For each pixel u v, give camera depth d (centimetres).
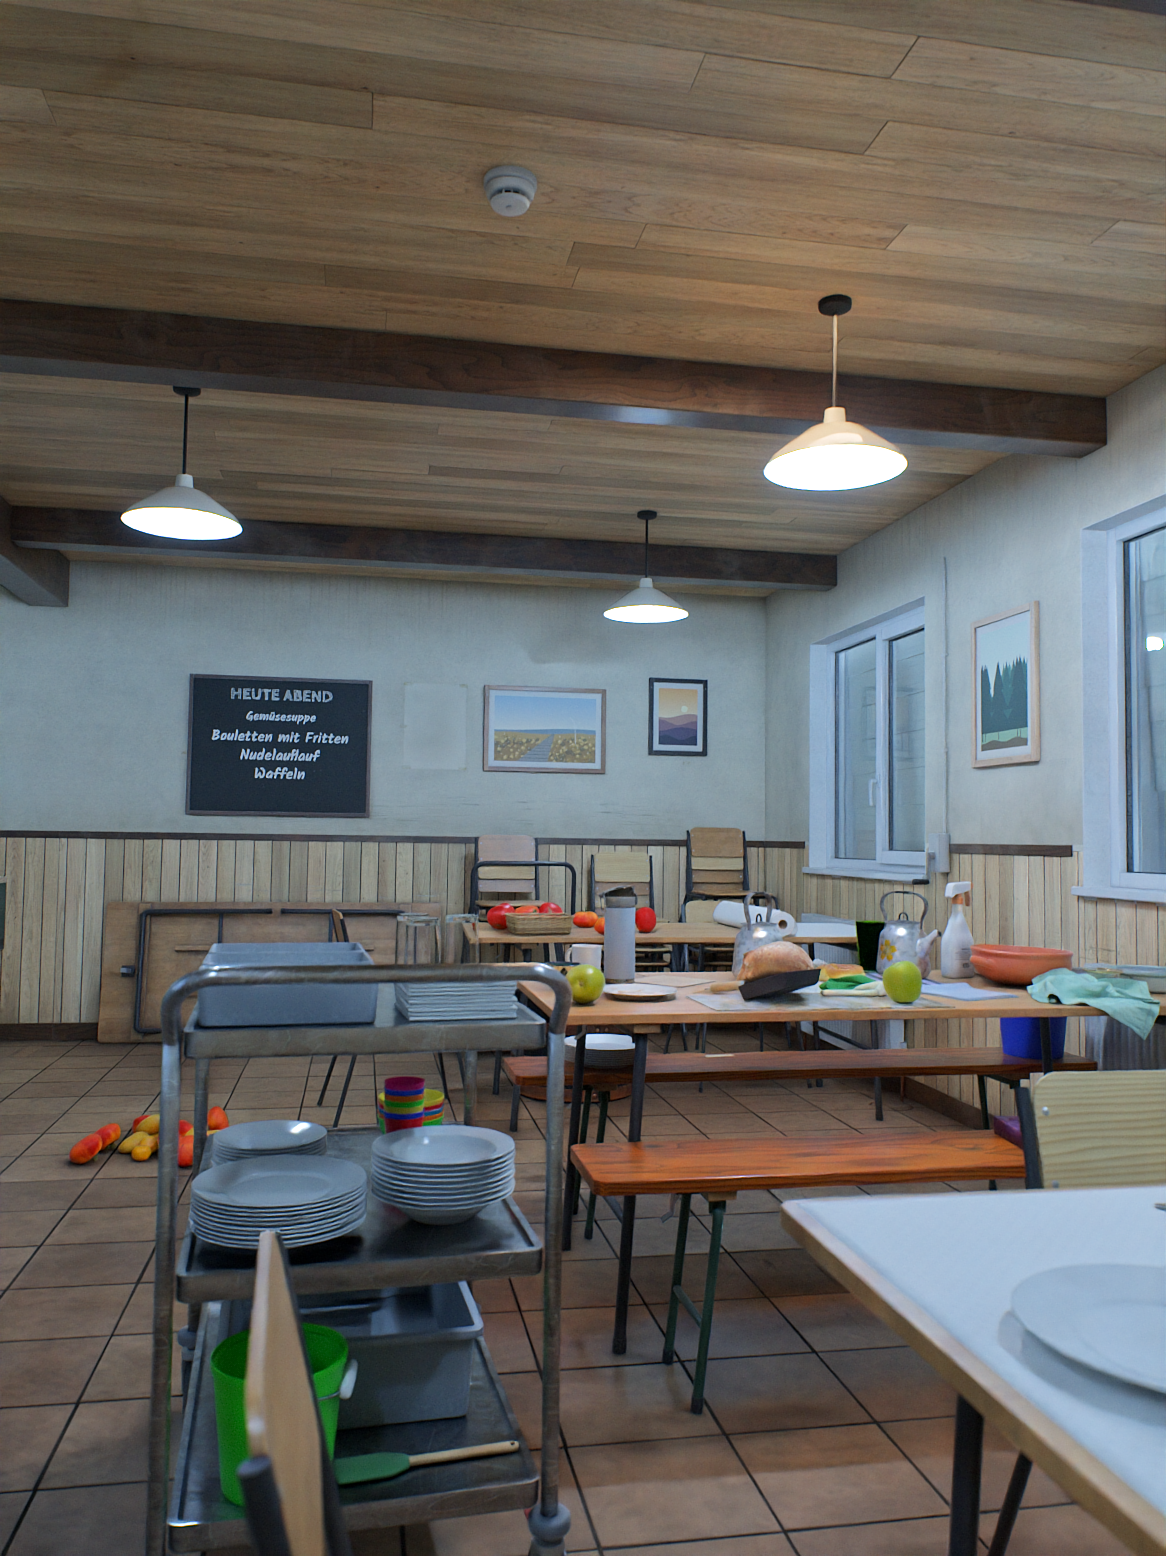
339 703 648.6
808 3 203.0
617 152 247.8
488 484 482.4
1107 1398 78.7
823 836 623.4
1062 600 401.2
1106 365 354.2
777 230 278.7
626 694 680.4
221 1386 154.4
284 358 332.4
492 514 527.4
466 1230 170.2
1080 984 280.8
